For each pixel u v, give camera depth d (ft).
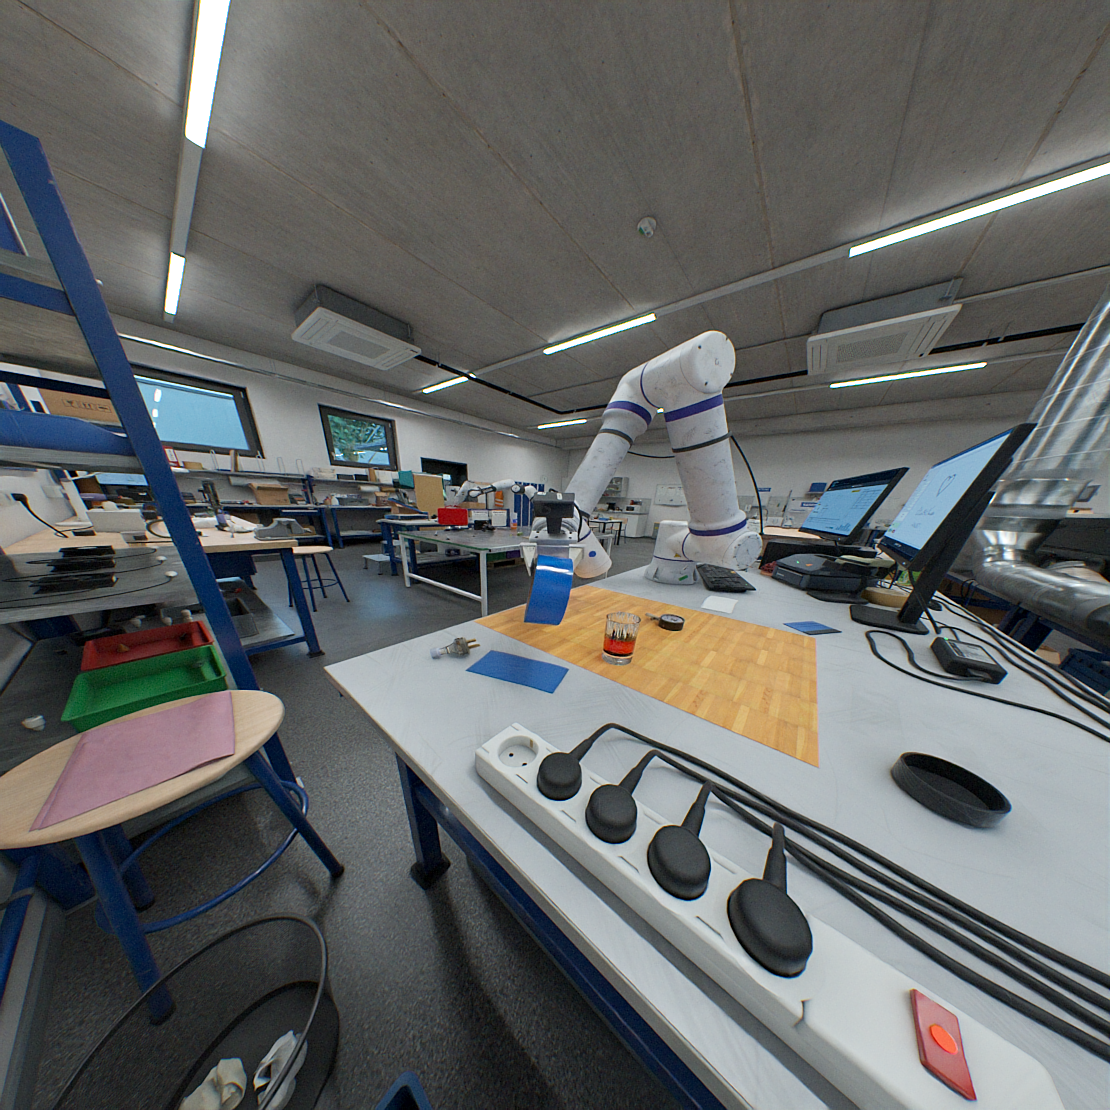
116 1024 1.333
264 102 4.844
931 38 3.893
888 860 0.800
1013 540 3.949
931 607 3.101
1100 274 7.422
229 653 2.459
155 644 3.330
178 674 2.824
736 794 0.966
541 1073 1.665
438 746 1.122
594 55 4.173
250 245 7.716
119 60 4.436
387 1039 1.748
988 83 4.271
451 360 13.728
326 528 15.847
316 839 2.291
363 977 1.967
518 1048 1.738
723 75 4.309
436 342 12.177
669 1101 1.603
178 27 4.089
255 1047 1.699
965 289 8.103
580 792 0.852
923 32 3.848
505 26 3.952
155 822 2.507
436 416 19.931
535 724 1.254
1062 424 3.593
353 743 3.795
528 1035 1.782
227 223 7.101
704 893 0.641
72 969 1.947
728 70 4.258
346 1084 1.610
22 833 1.292
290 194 6.333
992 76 4.202
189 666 2.956
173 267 8.377
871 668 1.837
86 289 1.598
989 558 3.982
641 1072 1.682
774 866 0.653
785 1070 0.503
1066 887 0.774
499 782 0.930
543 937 1.388
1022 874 0.798
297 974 1.967
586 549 2.260
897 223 6.370
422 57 4.266
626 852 0.711
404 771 1.990
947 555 2.310
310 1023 1.357
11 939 1.643
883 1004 0.507
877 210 6.118
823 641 2.193
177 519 2.054
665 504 27.567
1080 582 2.735
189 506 12.169
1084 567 3.570
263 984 1.922
